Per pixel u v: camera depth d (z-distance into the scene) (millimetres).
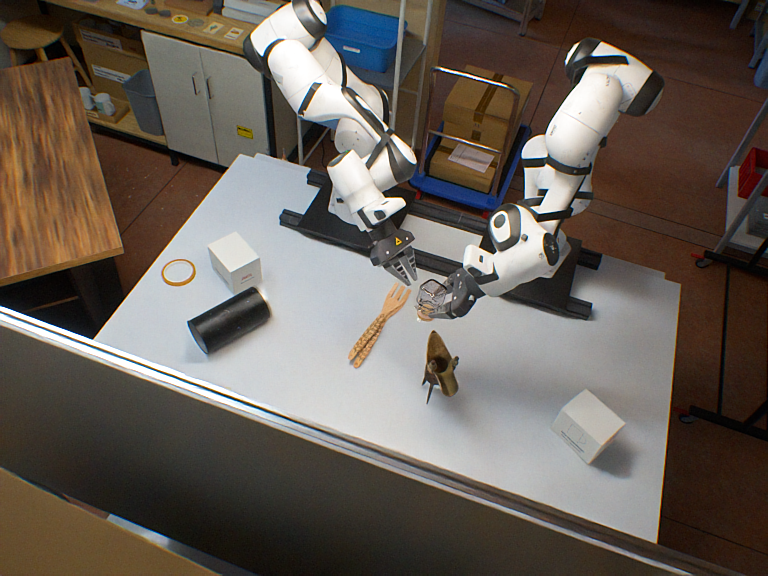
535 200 1500
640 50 4572
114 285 2971
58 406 1019
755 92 4335
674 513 2474
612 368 1789
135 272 3047
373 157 1528
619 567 743
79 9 2909
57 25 3492
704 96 4262
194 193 3399
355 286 1914
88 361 838
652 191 3632
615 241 3368
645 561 712
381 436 1620
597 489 1567
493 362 1777
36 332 849
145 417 917
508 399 1708
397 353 1777
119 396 892
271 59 1471
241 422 809
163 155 3570
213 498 1091
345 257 1982
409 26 3094
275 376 1708
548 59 4418
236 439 857
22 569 404
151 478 1133
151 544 419
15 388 1030
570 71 1412
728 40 4748
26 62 3822
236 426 825
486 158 3324
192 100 3084
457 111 3295
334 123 3093
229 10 2859
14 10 3629
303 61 1465
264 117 2995
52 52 4106
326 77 1501
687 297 3159
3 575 401
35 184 2098
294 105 1506
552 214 1449
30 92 2399
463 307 1477
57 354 858
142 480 1163
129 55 3338
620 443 1647
